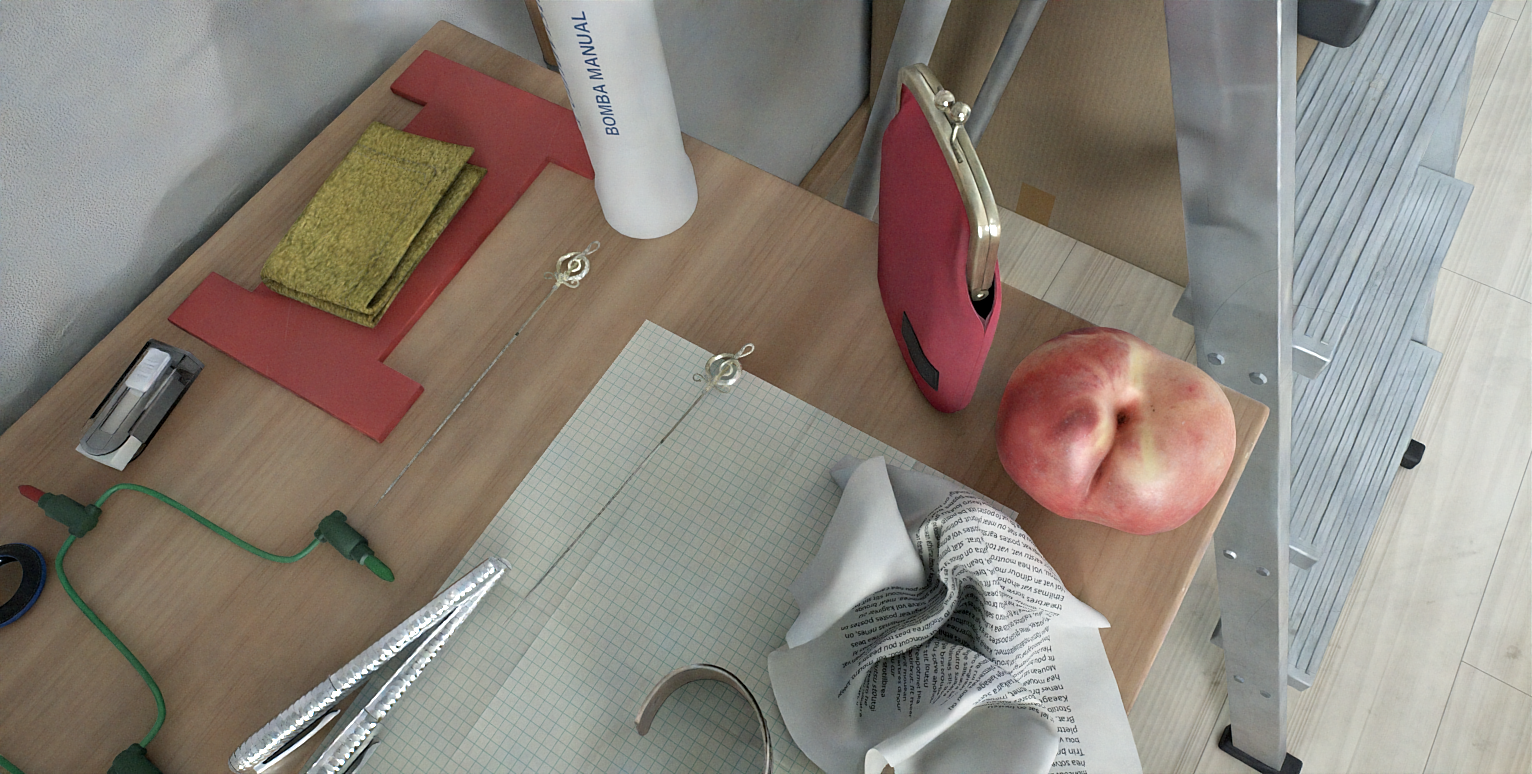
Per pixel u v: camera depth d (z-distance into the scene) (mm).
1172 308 1344
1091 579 457
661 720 439
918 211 422
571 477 497
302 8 603
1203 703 1107
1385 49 673
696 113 1065
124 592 484
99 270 569
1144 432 413
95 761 447
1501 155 1428
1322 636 919
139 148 556
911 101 407
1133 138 1204
